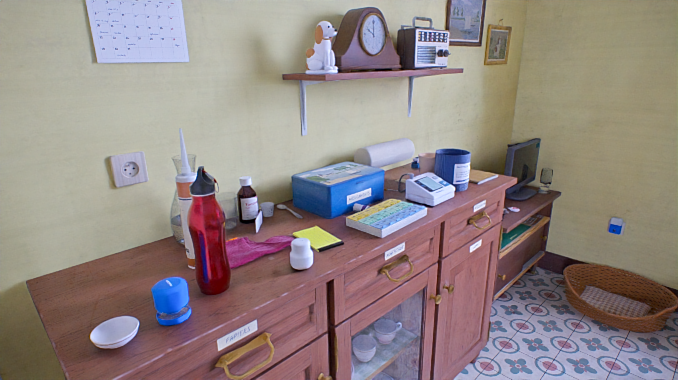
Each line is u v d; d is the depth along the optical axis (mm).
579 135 2281
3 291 843
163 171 1029
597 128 2210
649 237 2152
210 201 744
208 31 1035
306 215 1197
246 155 1194
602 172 2241
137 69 935
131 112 946
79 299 784
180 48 989
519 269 2226
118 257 954
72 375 591
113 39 884
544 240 2429
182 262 924
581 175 2321
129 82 929
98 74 882
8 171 807
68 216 899
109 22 872
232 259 910
